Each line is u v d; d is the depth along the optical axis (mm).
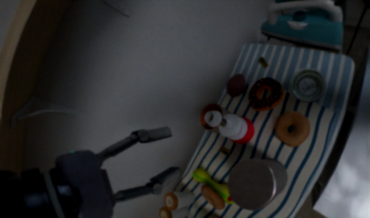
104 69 377
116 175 526
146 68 456
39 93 282
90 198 77
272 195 204
